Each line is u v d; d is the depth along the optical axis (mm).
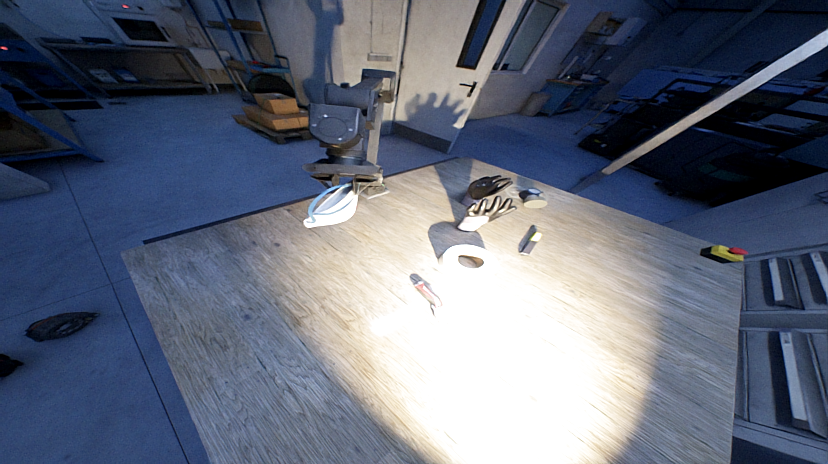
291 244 671
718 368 498
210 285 546
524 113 4912
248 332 472
